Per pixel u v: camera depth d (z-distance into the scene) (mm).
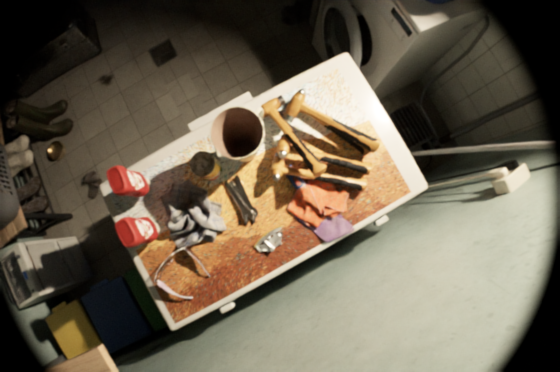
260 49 1729
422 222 847
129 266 1631
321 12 1331
